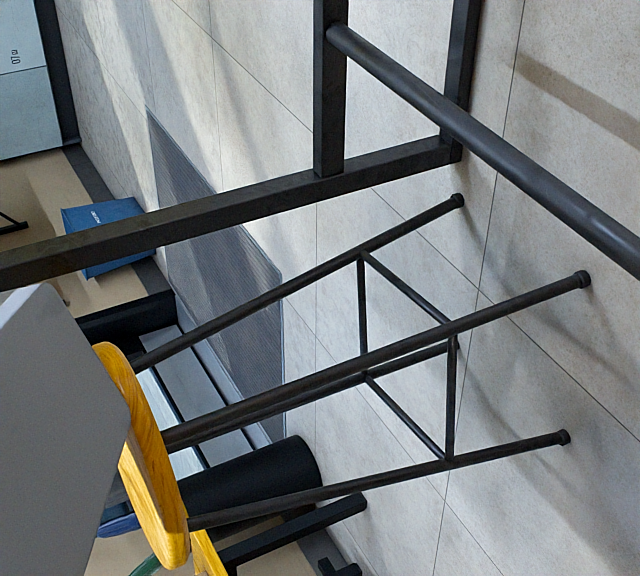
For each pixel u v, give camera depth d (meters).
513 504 1.645
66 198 4.204
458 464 1.350
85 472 0.089
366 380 1.536
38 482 0.082
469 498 1.801
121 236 1.223
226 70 2.320
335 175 1.347
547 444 1.404
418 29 1.454
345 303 2.074
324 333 2.256
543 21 1.180
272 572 2.641
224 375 3.302
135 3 2.895
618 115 1.109
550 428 1.458
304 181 1.333
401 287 1.309
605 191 1.172
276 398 1.152
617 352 1.248
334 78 1.245
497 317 1.225
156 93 2.994
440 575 2.054
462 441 1.753
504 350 1.513
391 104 1.606
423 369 1.812
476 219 1.469
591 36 1.110
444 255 1.598
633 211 1.136
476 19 1.297
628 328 1.212
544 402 1.451
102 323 3.554
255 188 1.317
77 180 4.329
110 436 0.095
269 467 2.595
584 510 1.441
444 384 1.749
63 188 4.272
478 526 1.802
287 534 2.255
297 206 1.343
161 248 3.631
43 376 0.086
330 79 1.242
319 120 1.284
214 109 2.502
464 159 1.448
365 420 2.183
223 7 2.205
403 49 1.514
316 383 1.164
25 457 0.081
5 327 0.082
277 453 2.633
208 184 2.760
